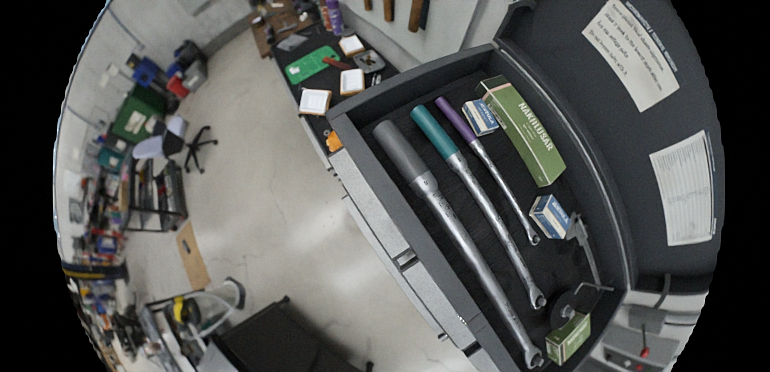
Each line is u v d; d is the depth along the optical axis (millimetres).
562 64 189
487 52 256
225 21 1735
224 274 1338
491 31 286
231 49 2076
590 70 148
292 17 891
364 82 692
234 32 2056
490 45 255
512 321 188
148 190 969
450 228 217
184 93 1798
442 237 241
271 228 1459
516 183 257
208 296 926
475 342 216
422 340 1260
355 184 271
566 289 199
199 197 1505
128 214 650
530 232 232
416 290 239
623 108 124
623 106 123
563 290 197
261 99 1764
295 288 1350
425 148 267
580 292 211
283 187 1540
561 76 204
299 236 1451
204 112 1767
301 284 1361
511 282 224
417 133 272
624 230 164
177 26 1063
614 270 185
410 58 621
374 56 712
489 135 274
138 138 1431
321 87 688
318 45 756
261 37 850
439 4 312
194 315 696
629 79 91
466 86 296
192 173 1569
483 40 322
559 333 180
